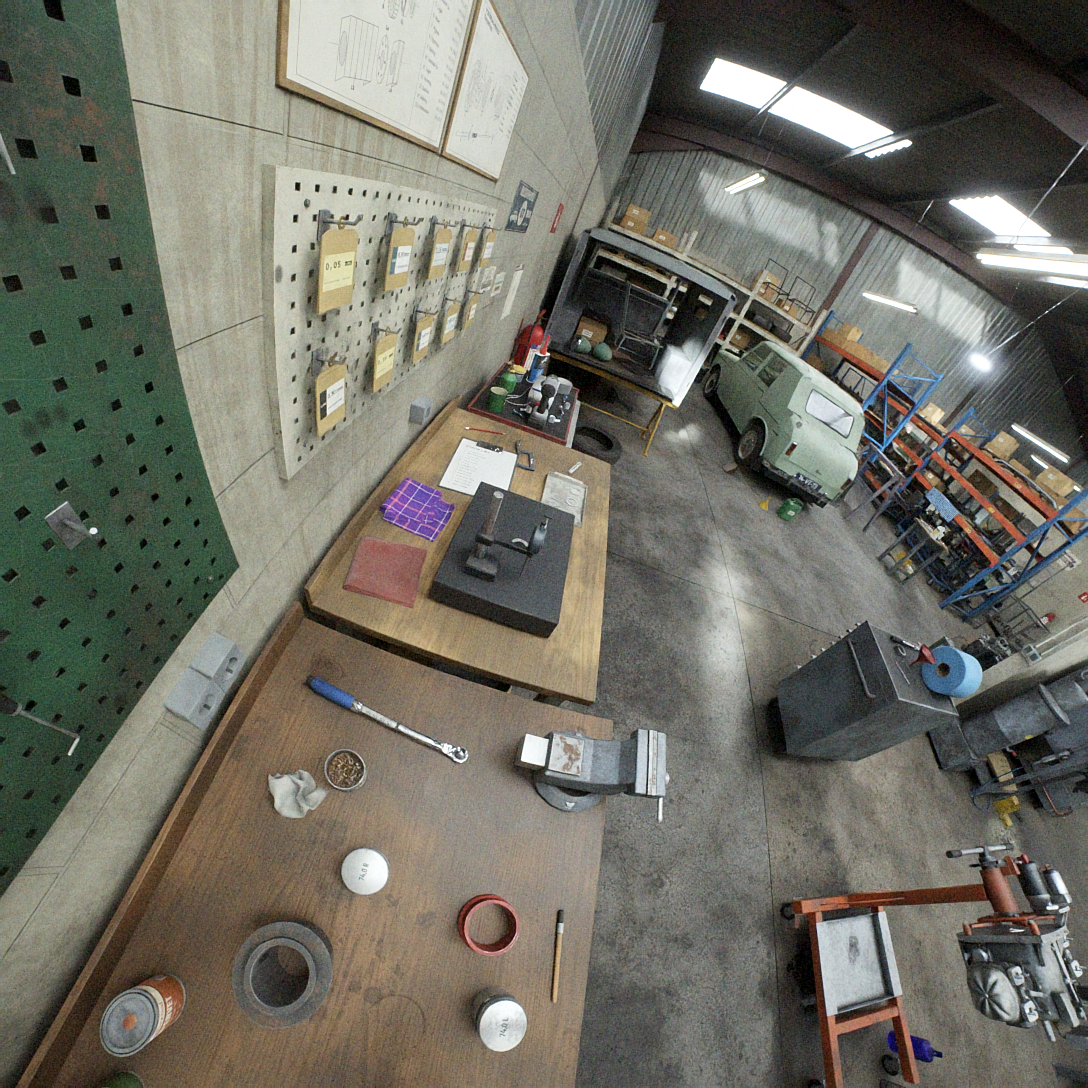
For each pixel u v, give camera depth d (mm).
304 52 208
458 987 391
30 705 196
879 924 1119
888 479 4728
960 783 2105
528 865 566
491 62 479
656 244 5372
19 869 167
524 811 637
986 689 2009
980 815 1912
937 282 5085
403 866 504
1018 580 3840
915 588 4546
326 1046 284
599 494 1422
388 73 310
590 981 942
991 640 2232
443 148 533
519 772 689
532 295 2425
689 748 1783
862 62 1940
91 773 264
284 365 444
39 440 165
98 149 122
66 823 229
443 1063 309
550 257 2420
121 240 166
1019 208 2671
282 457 537
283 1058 258
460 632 865
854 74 2145
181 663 416
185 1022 243
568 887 553
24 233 110
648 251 2571
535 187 1234
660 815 636
